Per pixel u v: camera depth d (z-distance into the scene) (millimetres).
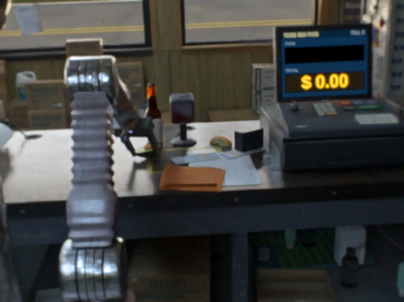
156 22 5044
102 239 1010
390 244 2113
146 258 1767
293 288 1831
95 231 1009
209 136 1962
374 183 1481
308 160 1555
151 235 1498
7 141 1809
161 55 5163
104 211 1008
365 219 1523
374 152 1560
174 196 1457
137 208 1462
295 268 1959
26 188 1528
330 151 1550
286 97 1770
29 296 1850
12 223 1460
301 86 1767
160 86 5262
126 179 1569
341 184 1477
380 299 1762
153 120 1808
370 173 1547
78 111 1060
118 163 1708
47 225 1468
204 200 1466
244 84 5308
